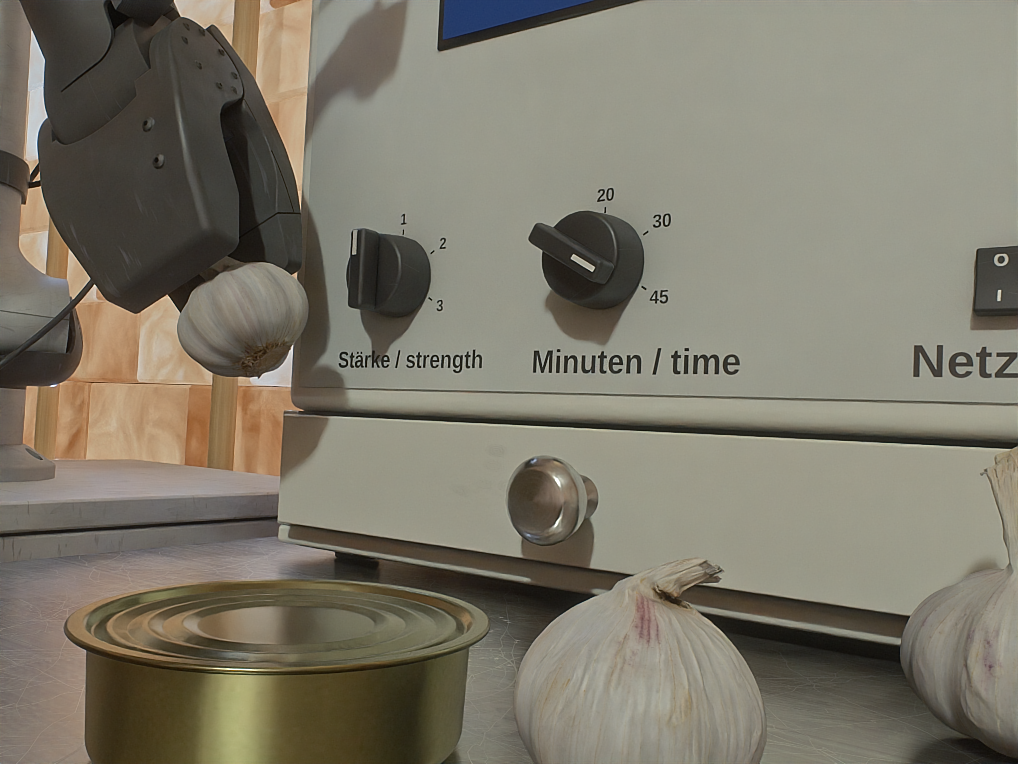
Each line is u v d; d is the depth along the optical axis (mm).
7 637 296
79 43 407
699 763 160
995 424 294
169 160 377
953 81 305
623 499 353
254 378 966
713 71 356
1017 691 210
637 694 163
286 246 421
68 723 220
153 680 176
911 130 312
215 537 568
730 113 350
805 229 331
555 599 401
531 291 398
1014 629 214
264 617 220
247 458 963
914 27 314
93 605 215
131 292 390
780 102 339
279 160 438
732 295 345
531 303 398
